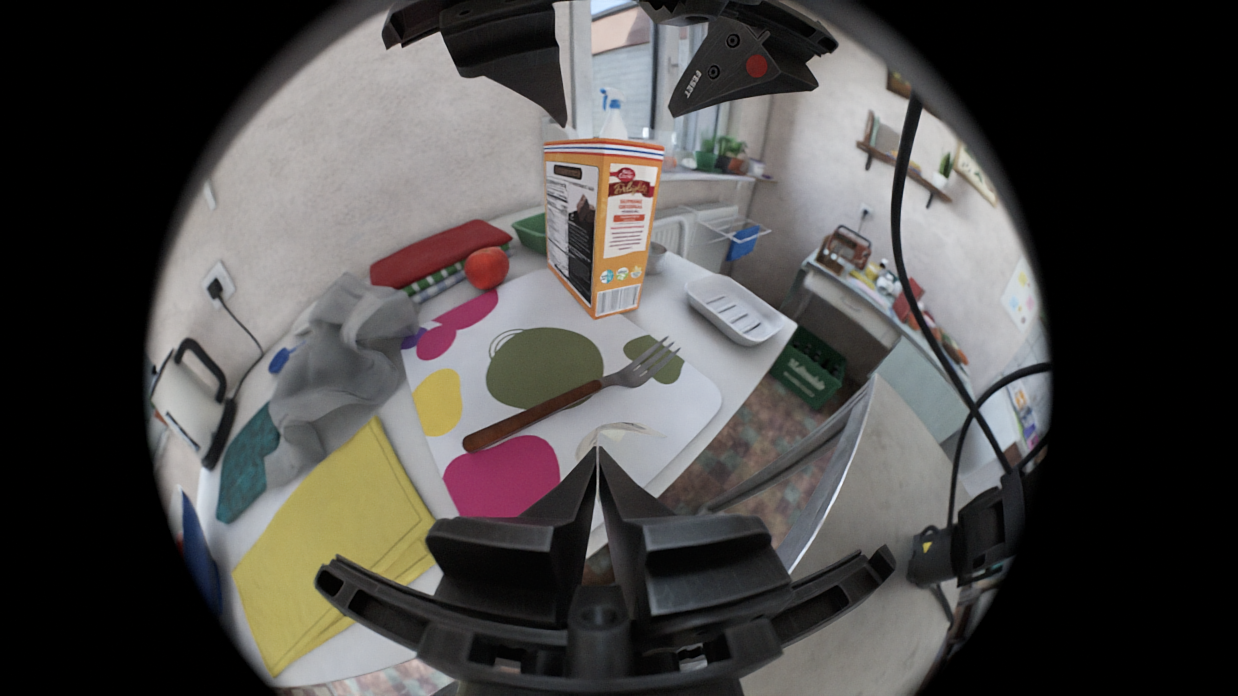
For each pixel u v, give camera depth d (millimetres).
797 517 854
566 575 55
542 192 606
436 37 155
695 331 280
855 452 182
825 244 842
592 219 207
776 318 271
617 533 71
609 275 246
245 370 246
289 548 95
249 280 192
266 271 223
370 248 402
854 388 1296
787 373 1277
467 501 160
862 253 837
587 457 106
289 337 311
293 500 125
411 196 399
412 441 193
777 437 1122
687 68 69
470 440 177
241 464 112
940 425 483
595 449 115
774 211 1284
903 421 195
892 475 156
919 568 71
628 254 238
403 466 177
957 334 529
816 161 859
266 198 144
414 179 378
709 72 61
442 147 369
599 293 256
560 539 50
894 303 661
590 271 246
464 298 329
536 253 410
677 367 240
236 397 201
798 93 628
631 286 270
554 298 312
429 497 163
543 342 262
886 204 656
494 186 514
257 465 125
